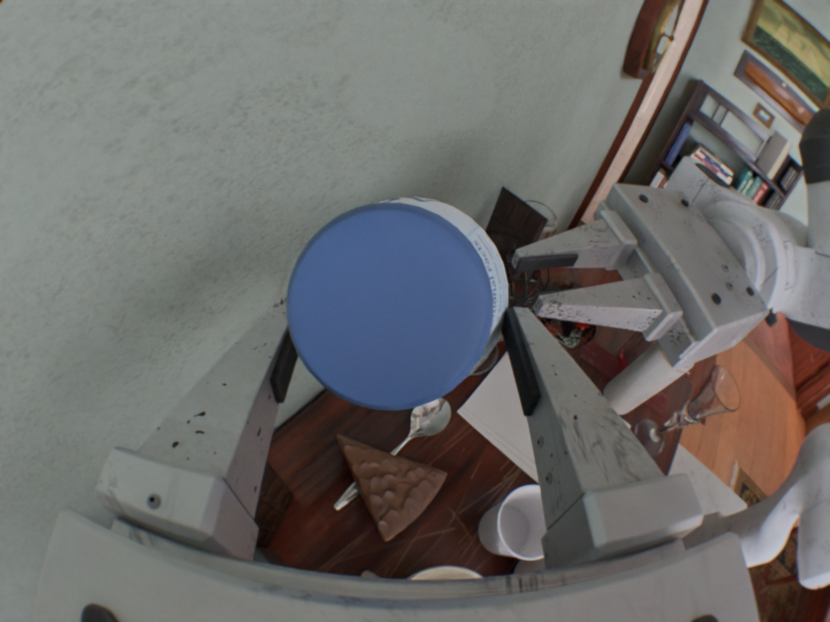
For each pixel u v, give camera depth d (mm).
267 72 130
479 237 96
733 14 852
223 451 53
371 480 301
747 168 1255
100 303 129
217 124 130
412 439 404
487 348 99
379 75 182
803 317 159
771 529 274
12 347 87
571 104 456
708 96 1307
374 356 55
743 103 1162
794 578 655
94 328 132
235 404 62
